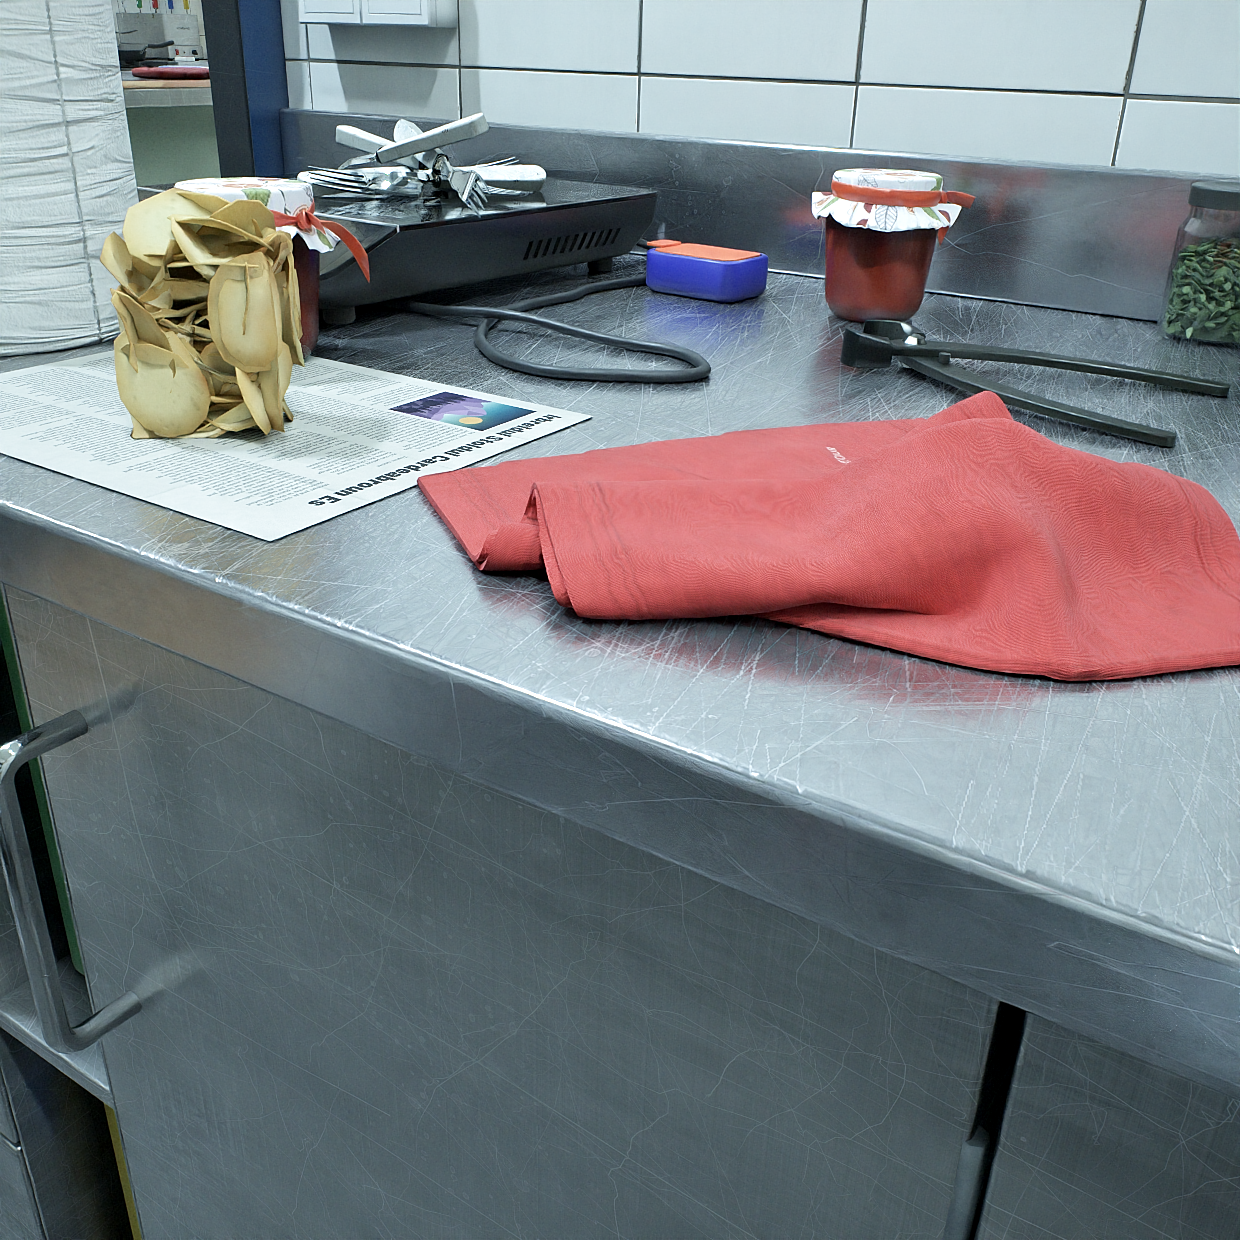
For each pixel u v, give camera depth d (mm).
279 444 549
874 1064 338
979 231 898
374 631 382
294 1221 583
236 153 1249
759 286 894
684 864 336
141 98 2741
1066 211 860
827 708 344
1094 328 831
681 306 865
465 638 379
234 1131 585
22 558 481
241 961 522
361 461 530
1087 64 838
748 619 396
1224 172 815
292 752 444
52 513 467
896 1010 327
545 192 946
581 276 965
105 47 689
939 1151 336
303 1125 543
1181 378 676
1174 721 342
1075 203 855
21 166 655
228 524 459
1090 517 412
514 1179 462
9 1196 818
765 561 387
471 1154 473
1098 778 314
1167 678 366
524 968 412
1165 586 412
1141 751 327
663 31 1002
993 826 294
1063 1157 313
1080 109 851
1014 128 879
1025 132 876
